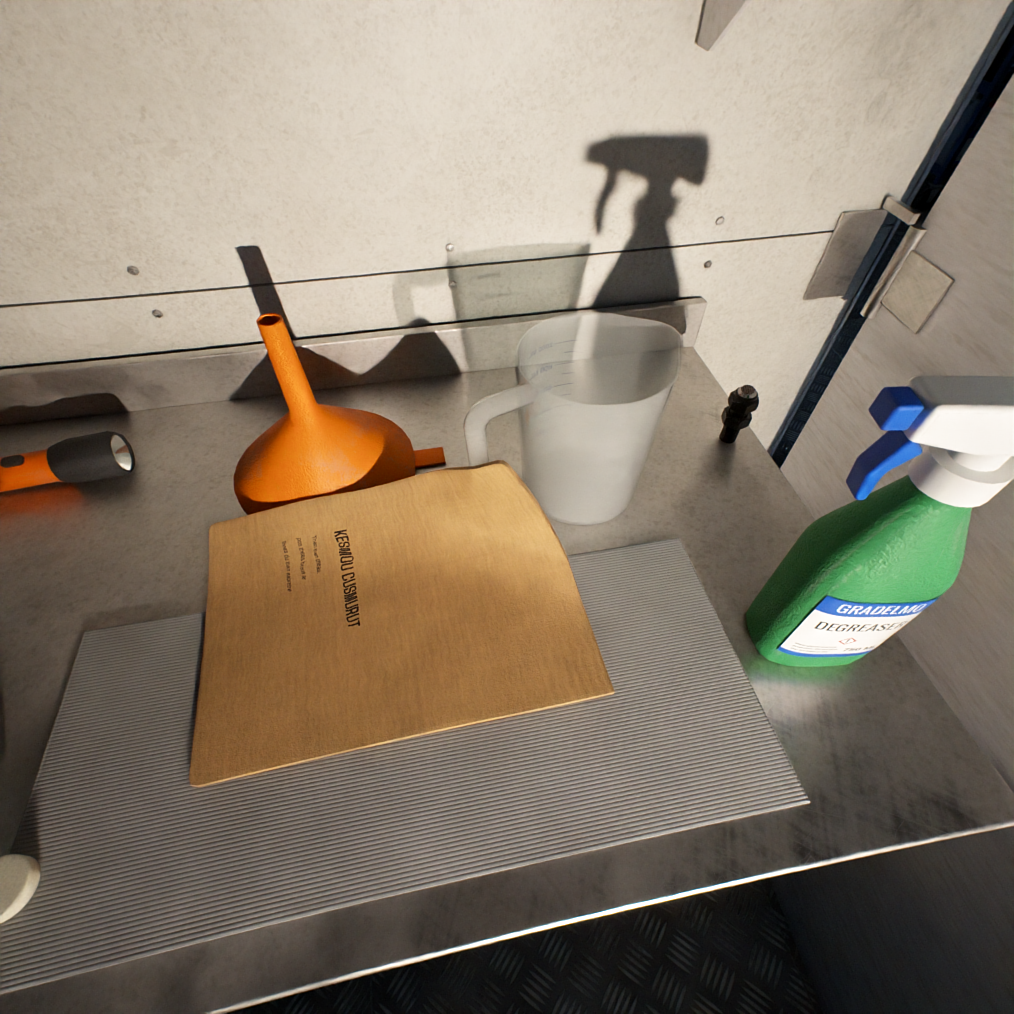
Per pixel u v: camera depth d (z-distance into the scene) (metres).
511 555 0.460
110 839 0.347
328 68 0.424
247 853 0.341
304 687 0.402
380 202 0.503
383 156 0.475
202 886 0.331
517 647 0.422
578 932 1.038
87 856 0.342
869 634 0.369
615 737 0.383
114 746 0.381
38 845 0.346
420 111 0.455
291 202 0.490
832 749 0.381
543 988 0.990
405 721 0.387
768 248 0.612
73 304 0.525
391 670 0.410
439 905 0.327
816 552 0.340
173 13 0.389
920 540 0.300
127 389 0.584
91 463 0.514
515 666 0.412
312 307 0.569
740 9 0.395
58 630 0.441
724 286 0.640
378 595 0.451
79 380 0.566
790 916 1.022
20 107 0.413
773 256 0.621
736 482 0.538
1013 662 0.537
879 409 0.250
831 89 0.501
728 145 0.520
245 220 0.495
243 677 0.407
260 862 0.338
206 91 0.423
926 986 0.716
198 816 0.354
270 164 0.465
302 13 0.399
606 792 0.361
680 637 0.431
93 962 0.311
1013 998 0.596
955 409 0.235
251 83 0.423
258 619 0.437
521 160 0.497
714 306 0.660
